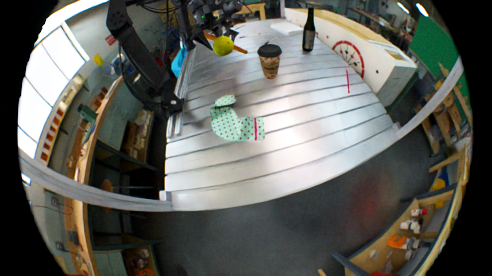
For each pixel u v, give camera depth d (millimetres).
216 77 518
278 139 342
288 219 892
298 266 653
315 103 377
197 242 889
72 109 522
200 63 615
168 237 922
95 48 735
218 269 735
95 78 867
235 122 388
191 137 410
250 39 660
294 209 922
